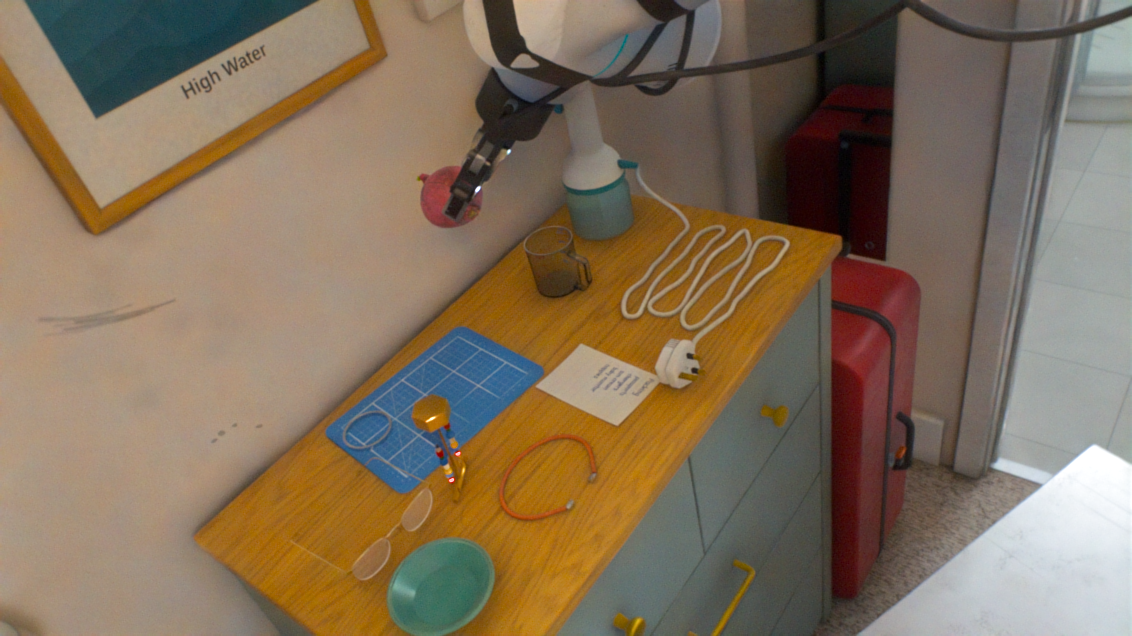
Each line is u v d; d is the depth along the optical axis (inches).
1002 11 50.18
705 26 27.15
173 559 38.43
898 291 55.20
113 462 34.91
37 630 34.24
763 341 39.72
